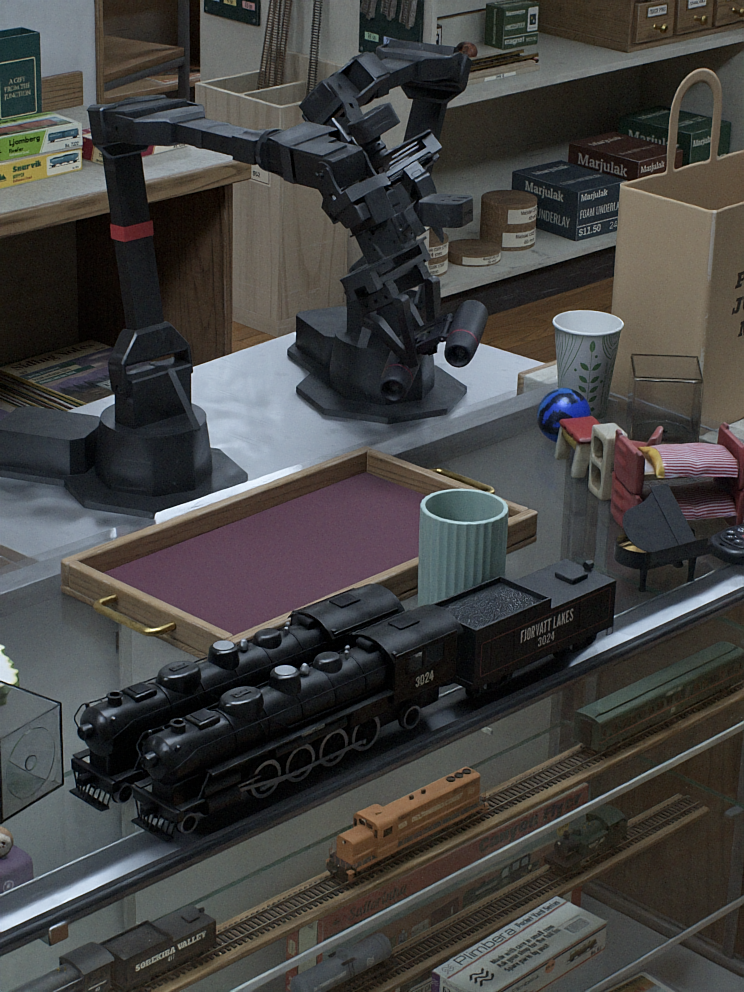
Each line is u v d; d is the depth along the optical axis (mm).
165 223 4082
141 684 1953
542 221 6232
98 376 4074
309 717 1970
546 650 2163
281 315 5782
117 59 6326
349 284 2432
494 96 5706
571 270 6157
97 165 3848
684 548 2339
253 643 2030
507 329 5892
